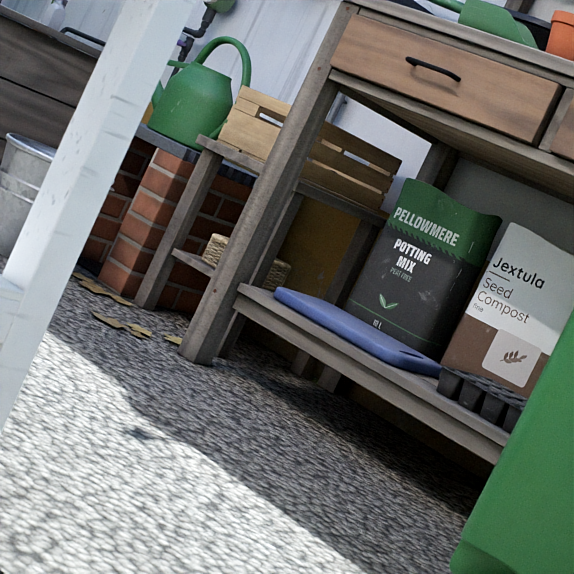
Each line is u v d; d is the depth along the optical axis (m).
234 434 2.118
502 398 2.216
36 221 1.285
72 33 3.963
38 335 1.310
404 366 2.340
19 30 3.476
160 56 1.273
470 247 2.605
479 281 2.854
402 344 2.512
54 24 3.558
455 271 2.606
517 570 1.286
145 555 1.371
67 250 1.291
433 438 2.844
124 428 1.841
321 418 2.600
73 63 3.660
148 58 1.263
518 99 2.182
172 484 1.678
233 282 2.542
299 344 2.442
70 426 1.724
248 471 1.923
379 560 1.765
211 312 2.550
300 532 1.728
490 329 2.546
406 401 2.264
